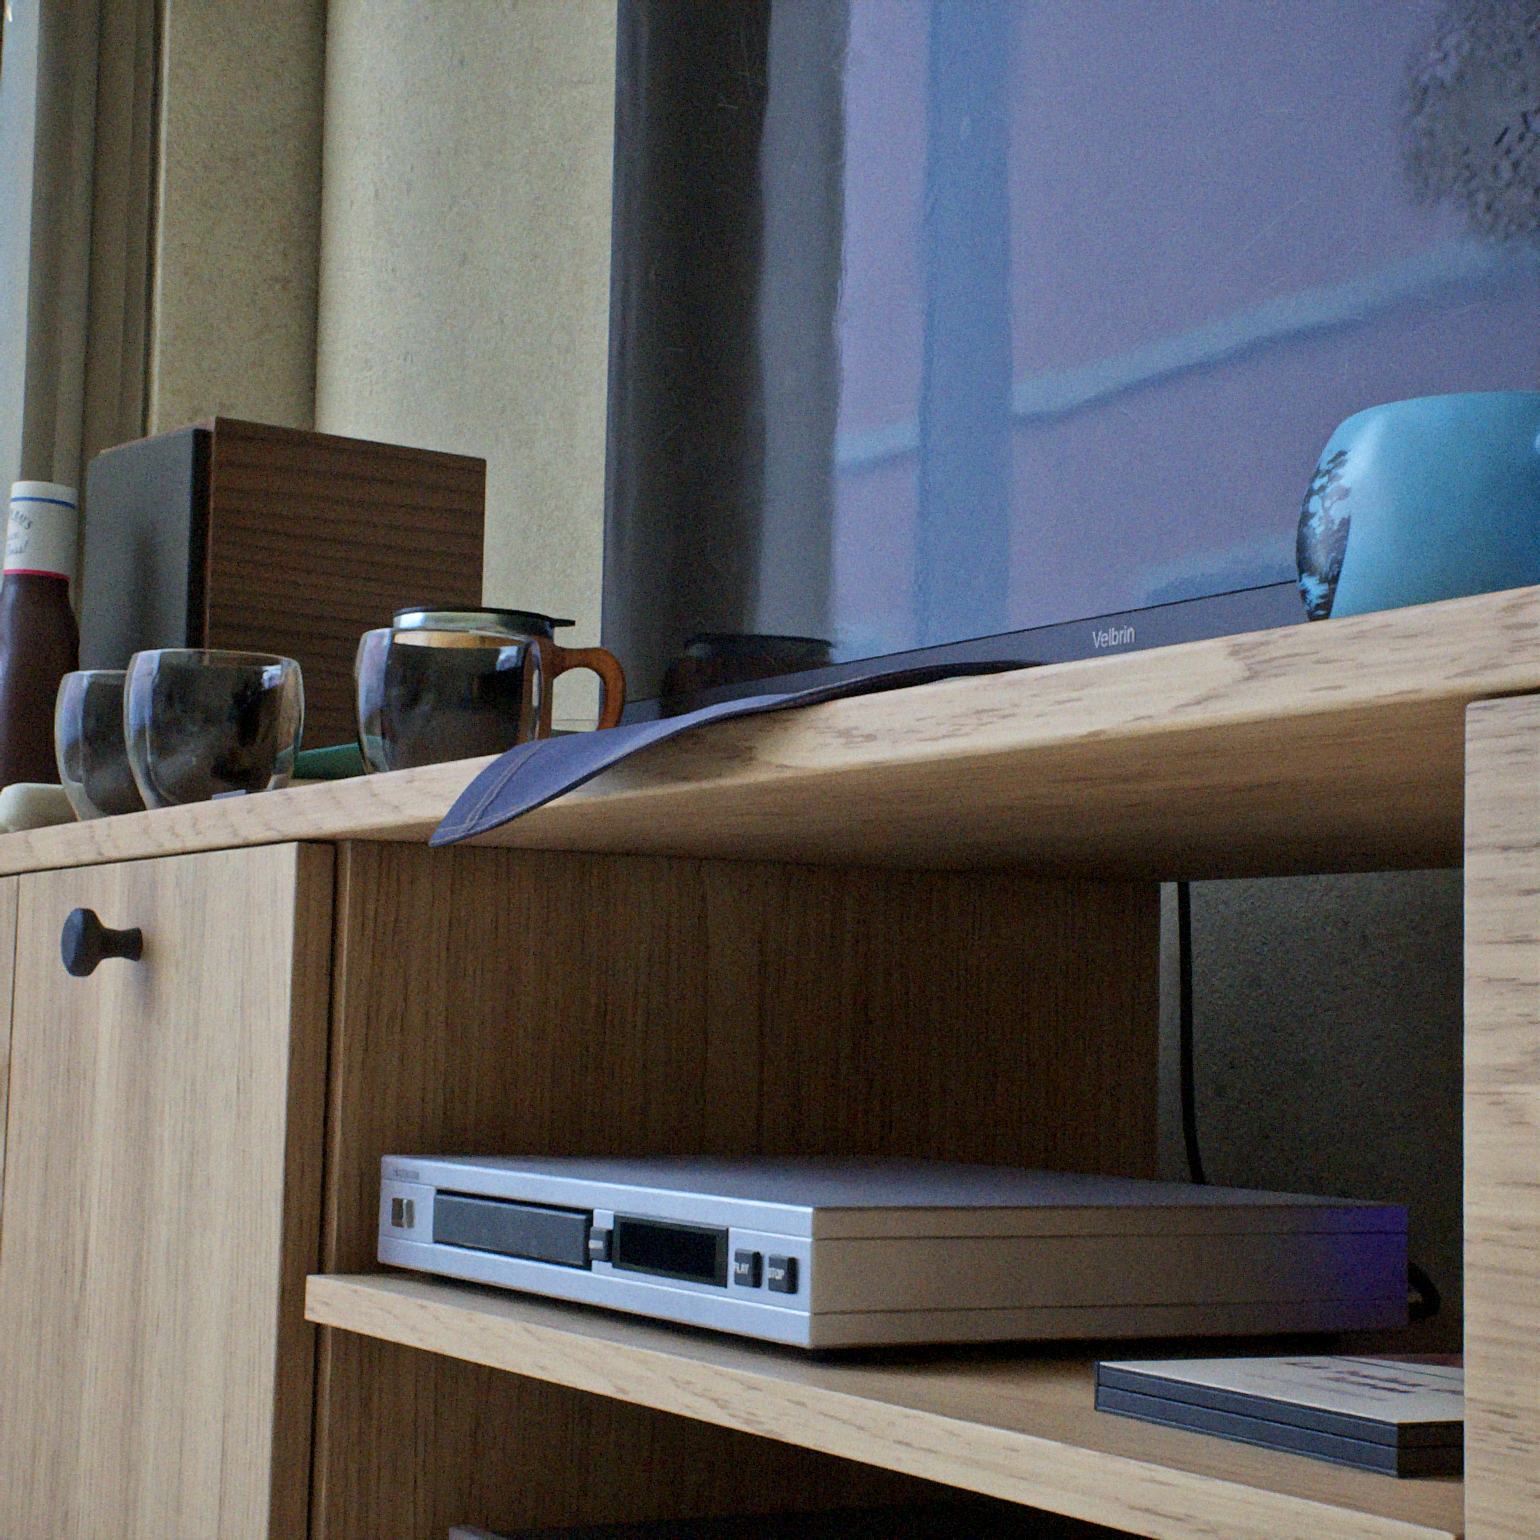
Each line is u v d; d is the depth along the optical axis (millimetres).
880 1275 980
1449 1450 768
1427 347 1103
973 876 1458
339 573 2003
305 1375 1294
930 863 1387
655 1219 1061
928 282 1403
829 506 1469
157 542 1984
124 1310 1463
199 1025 1397
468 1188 1201
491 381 2547
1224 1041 1641
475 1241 1188
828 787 972
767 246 1539
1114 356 1271
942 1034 1445
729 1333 1074
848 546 1451
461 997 1327
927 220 1407
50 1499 1543
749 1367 967
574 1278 1114
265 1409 1293
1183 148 1238
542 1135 1341
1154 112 1257
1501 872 664
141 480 2008
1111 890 1497
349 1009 1301
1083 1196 1076
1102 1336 1020
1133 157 1268
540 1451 1332
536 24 2508
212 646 1946
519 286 2508
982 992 1457
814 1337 967
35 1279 1592
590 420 2376
